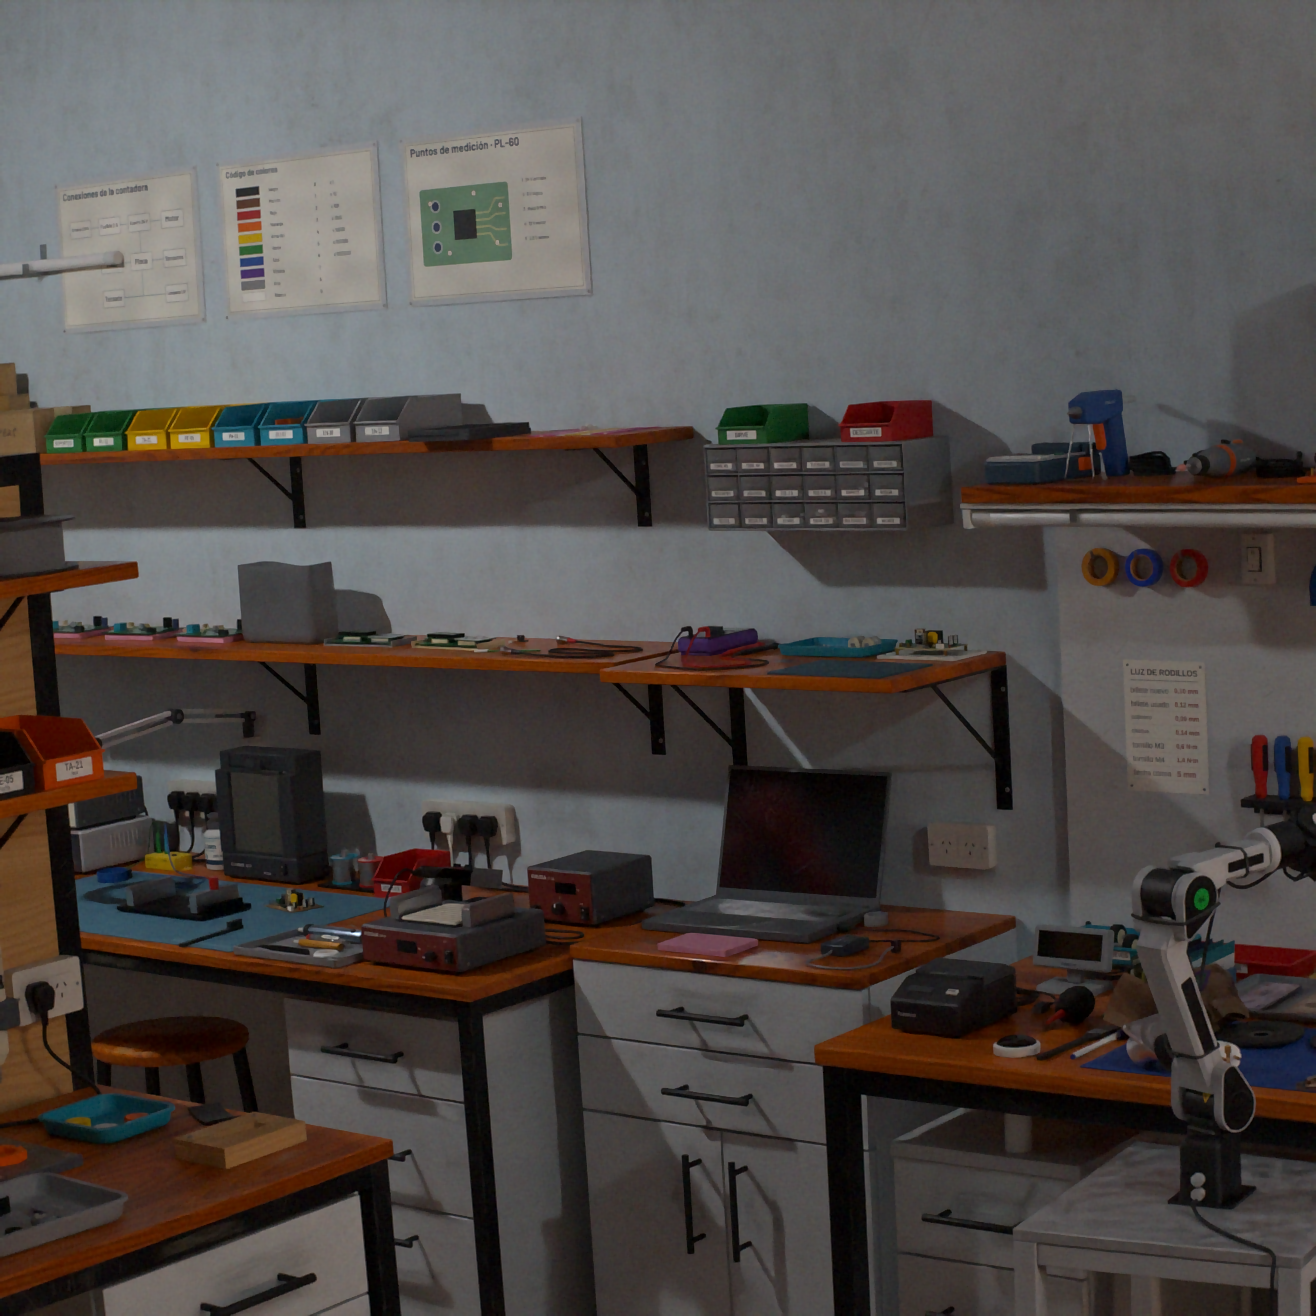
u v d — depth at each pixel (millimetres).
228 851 5789
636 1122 4863
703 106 5070
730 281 5087
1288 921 4566
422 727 5674
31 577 3564
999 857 4909
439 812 5636
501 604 5508
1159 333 4590
